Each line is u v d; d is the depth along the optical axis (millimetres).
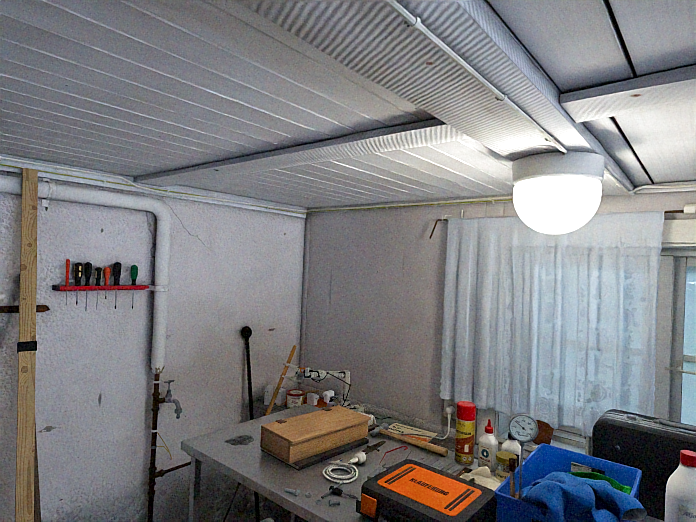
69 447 1816
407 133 1078
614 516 945
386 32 596
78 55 780
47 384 1752
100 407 1905
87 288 1801
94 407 1886
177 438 2184
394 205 2364
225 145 1349
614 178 1381
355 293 2543
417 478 1223
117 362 1957
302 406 2053
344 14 557
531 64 729
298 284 2793
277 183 1965
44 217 1727
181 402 2197
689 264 1742
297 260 2782
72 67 832
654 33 632
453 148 1270
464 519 1037
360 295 2519
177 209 2154
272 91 906
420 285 2275
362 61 684
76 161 1684
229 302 2398
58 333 1776
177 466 2128
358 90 883
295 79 841
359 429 1653
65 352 1797
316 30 599
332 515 1173
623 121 1002
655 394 1749
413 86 768
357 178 1771
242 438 1654
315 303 2743
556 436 1973
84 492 1864
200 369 2273
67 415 1807
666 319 1735
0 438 1641
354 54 662
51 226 1745
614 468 1280
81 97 988
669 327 1728
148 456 2073
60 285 1774
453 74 715
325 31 601
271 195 2332
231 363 2421
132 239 1992
